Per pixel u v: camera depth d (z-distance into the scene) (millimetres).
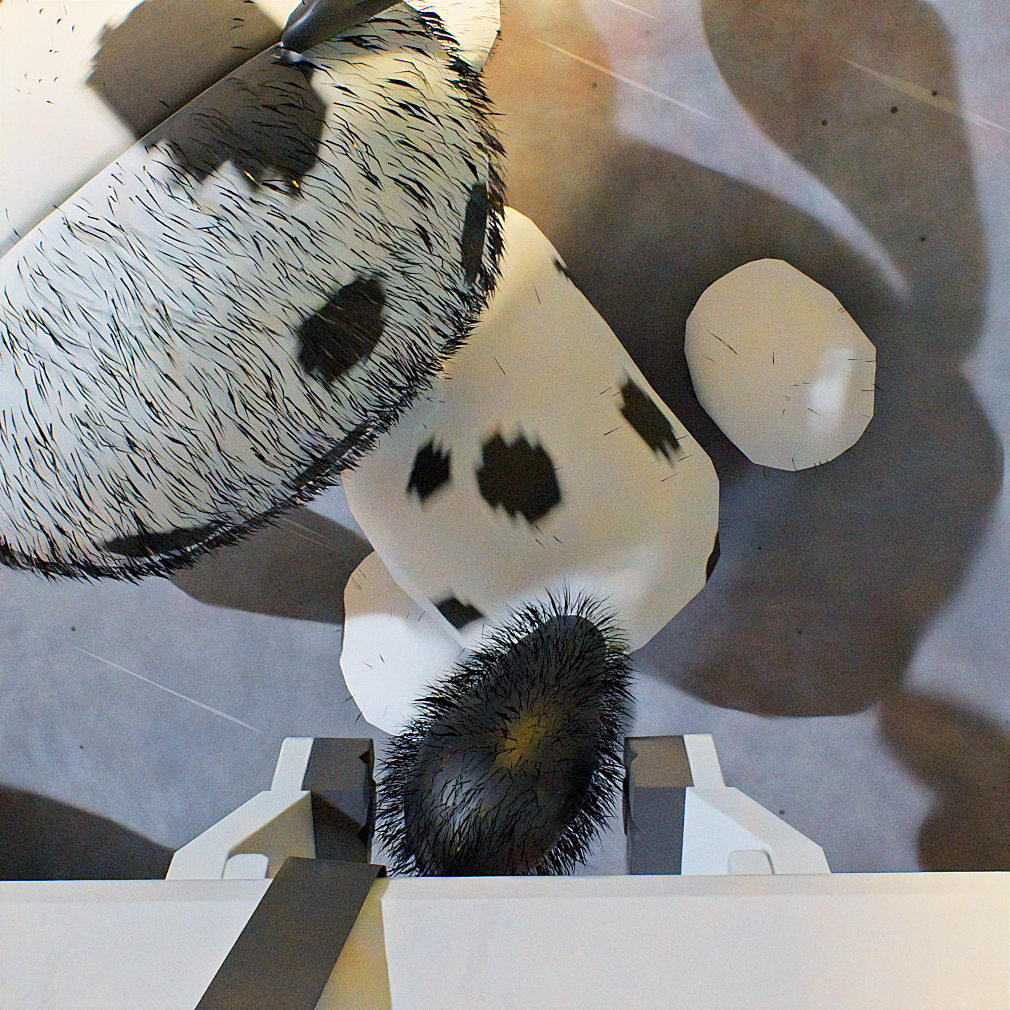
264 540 371
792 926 164
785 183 318
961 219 314
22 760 409
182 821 406
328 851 211
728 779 371
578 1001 153
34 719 403
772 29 308
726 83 313
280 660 382
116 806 408
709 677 362
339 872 174
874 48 305
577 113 321
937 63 304
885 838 369
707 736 219
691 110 316
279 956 155
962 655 348
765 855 189
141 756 401
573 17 314
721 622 356
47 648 394
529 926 164
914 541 341
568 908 167
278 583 375
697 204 323
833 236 320
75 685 397
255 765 395
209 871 186
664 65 314
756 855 189
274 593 376
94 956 160
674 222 325
